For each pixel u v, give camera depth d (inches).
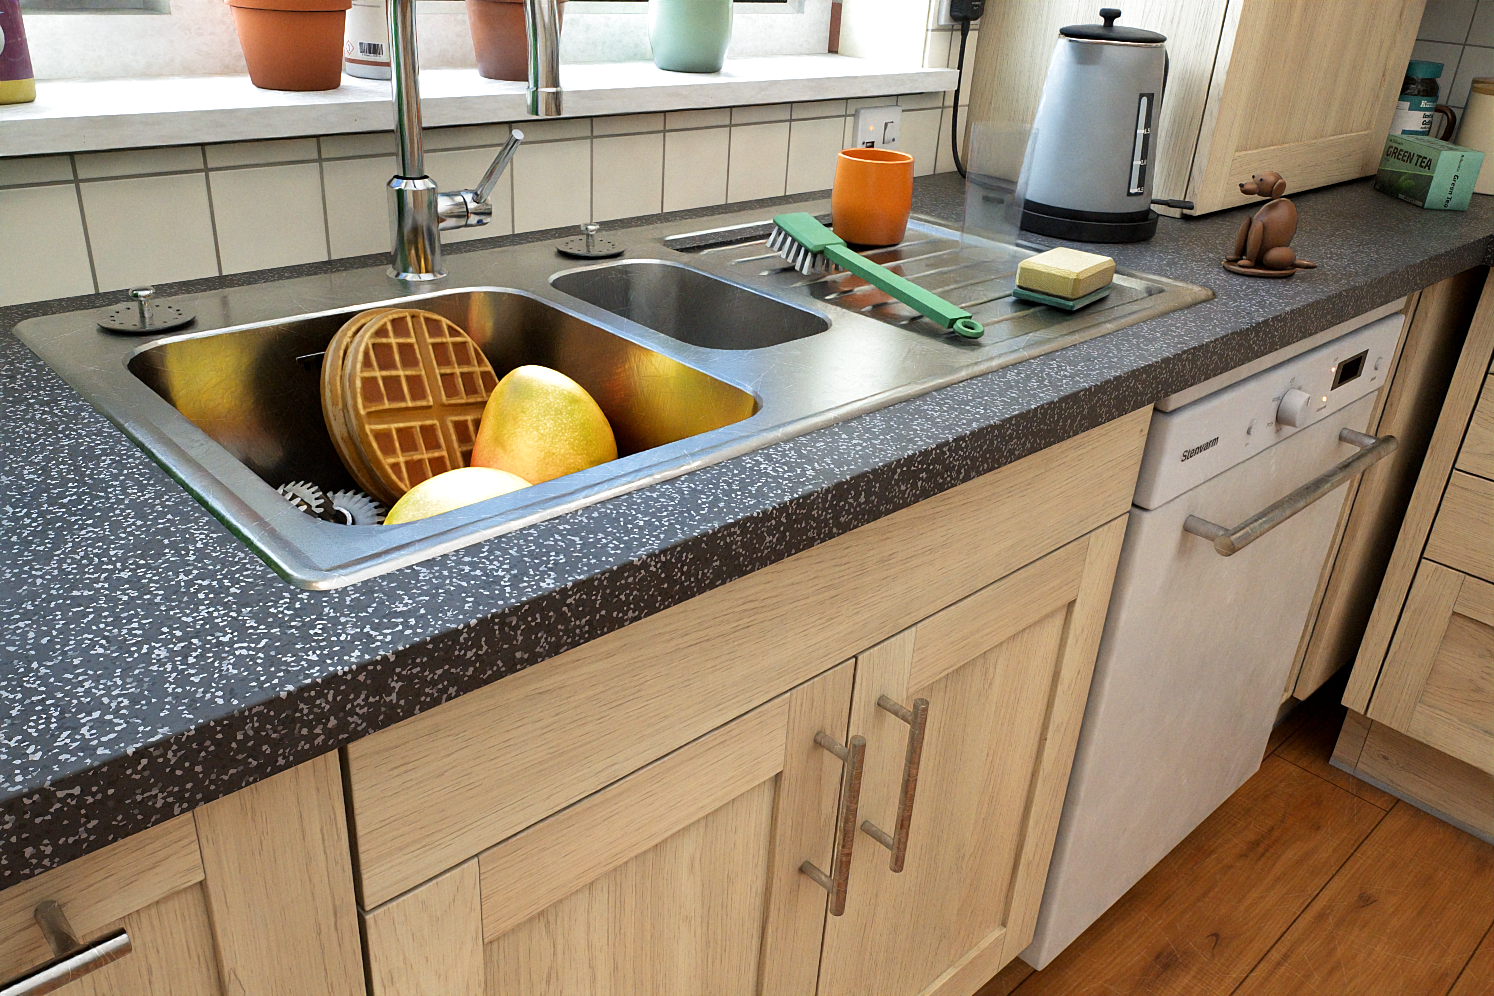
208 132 37.39
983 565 38.26
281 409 37.20
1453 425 64.88
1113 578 46.04
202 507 25.24
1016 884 50.67
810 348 36.89
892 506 30.37
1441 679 69.27
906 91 59.78
